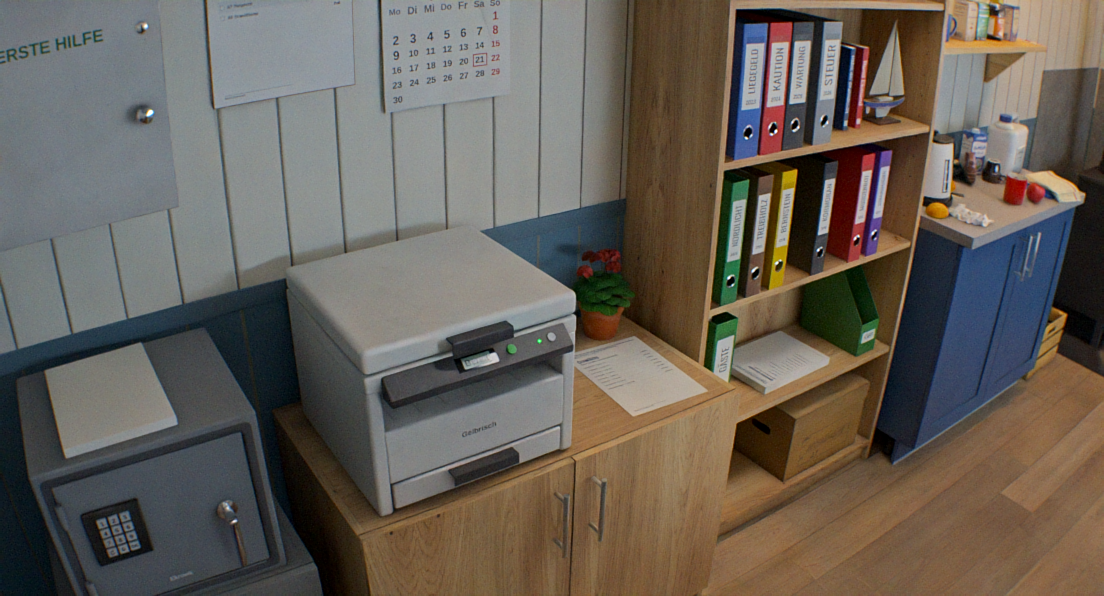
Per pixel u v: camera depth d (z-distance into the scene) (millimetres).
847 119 2254
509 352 1563
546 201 2107
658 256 2190
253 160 1650
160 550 1413
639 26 2021
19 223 1278
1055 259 3028
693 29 1874
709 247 2022
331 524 1690
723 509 2581
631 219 2244
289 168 1702
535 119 1995
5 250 1279
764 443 2727
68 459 1268
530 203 2083
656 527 2026
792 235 2325
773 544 2560
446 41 1774
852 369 2892
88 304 1552
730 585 2405
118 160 1348
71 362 1571
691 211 2043
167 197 1427
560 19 1922
